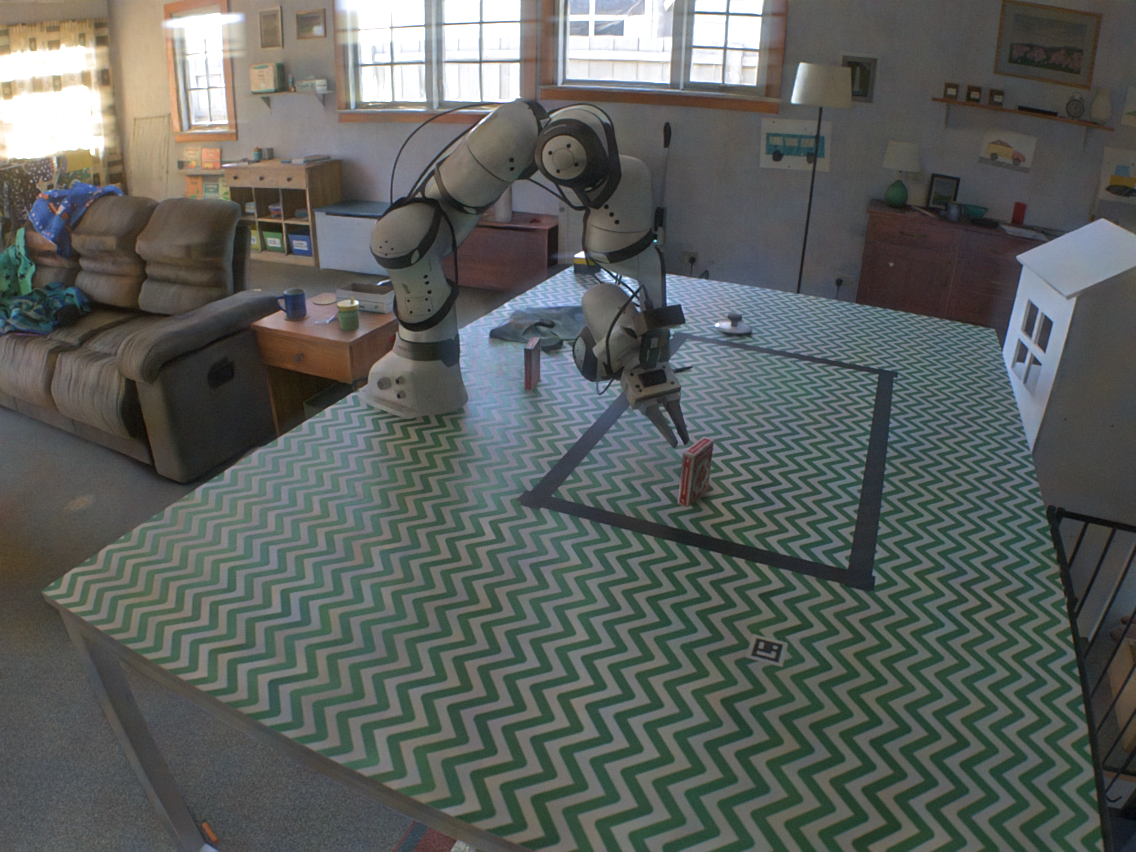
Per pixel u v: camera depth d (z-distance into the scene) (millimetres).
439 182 1226
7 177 4837
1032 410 1835
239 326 2758
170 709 1764
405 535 1063
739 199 4508
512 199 5144
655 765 717
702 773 707
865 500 1166
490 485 1191
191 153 6194
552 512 1125
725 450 1309
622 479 1215
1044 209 3769
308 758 753
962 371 1680
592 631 894
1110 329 1637
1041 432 1781
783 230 4475
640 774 707
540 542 1056
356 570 987
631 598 951
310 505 1124
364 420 1386
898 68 3799
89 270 3236
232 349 2771
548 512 1125
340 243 5351
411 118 5173
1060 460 1817
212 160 6034
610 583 977
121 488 2708
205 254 2834
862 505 1153
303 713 760
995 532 1084
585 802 676
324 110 5456
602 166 1116
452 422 1386
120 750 1624
